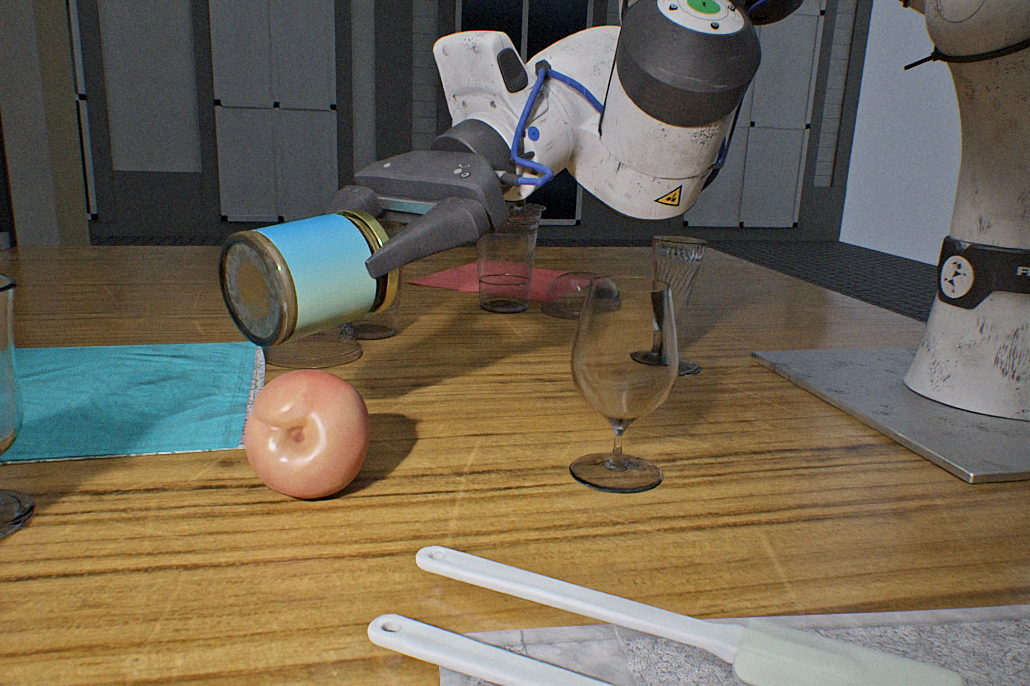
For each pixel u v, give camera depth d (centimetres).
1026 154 65.0
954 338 71.3
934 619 40.4
